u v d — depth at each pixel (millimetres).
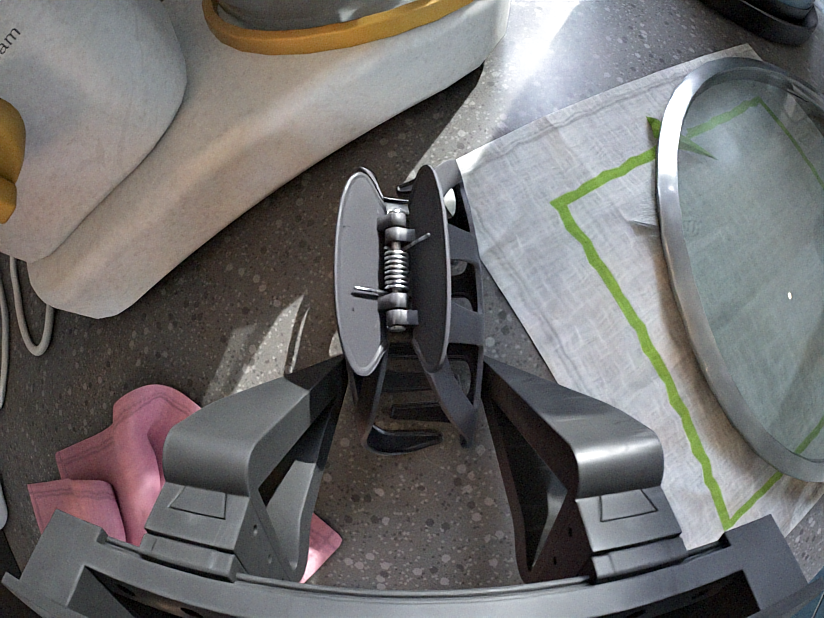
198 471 66
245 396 93
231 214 156
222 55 134
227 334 163
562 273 155
